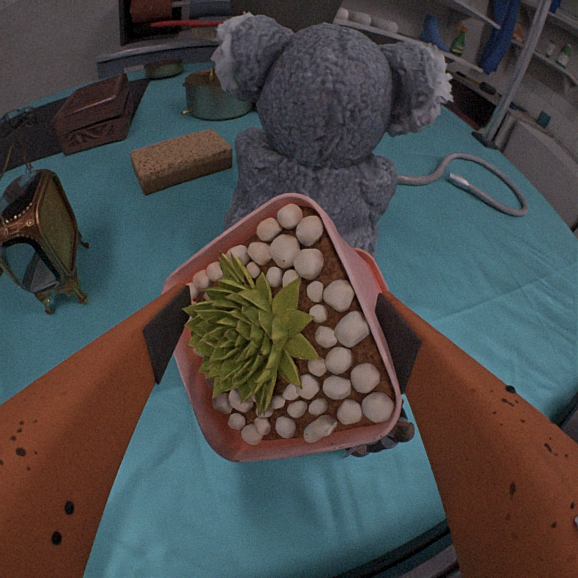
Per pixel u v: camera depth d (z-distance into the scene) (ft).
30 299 0.642
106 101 0.945
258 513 0.468
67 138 0.985
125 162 1.043
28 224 0.417
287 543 0.434
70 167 1.005
